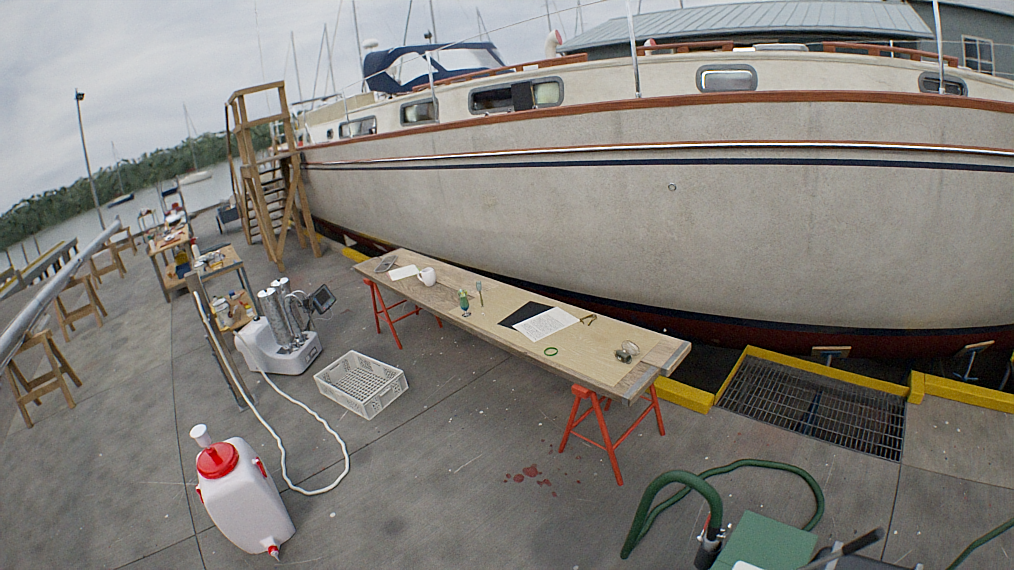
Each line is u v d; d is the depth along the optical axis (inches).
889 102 49.73
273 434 92.45
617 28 482.96
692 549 54.78
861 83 68.57
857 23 248.18
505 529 66.01
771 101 62.73
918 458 51.37
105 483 65.46
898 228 56.74
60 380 92.12
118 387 110.82
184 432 91.53
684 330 107.32
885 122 51.55
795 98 59.90
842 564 26.59
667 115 75.58
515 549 61.54
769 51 80.30
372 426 96.57
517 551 61.09
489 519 68.56
